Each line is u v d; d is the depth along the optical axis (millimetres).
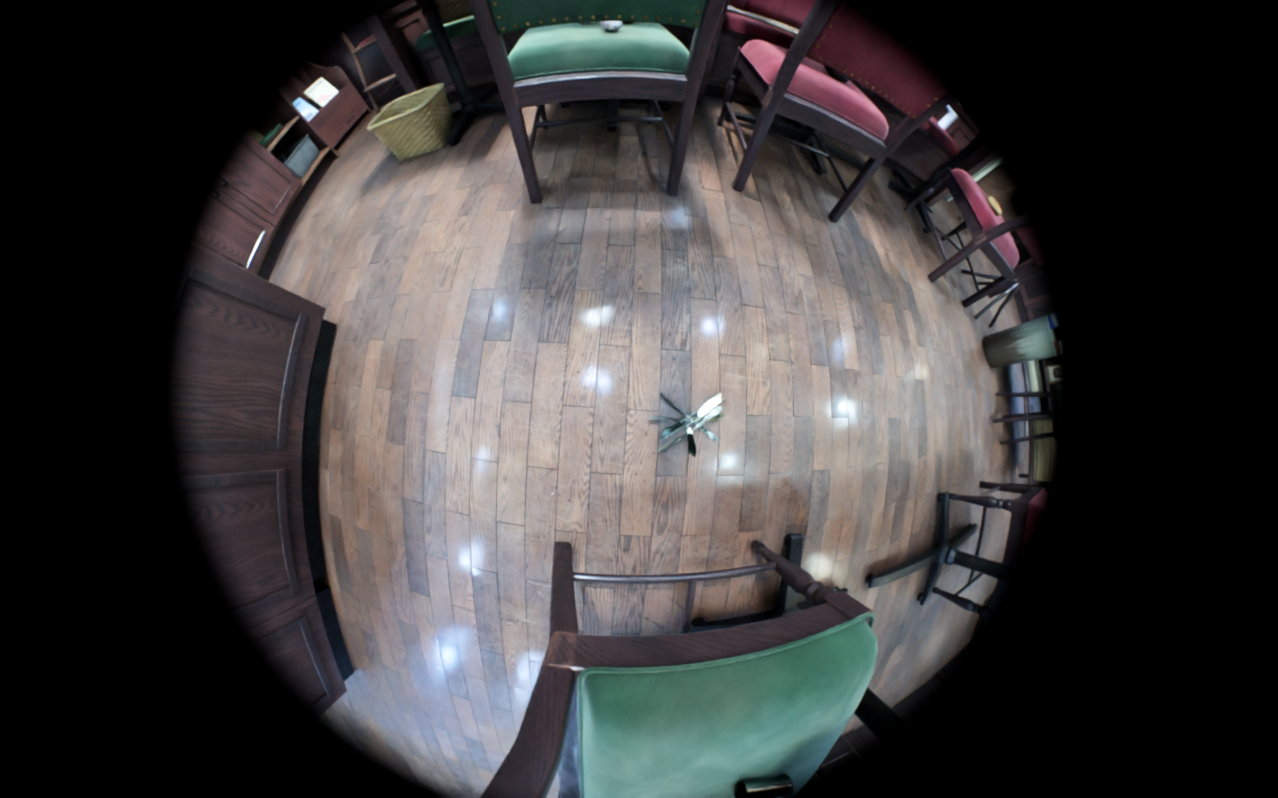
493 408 573
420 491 535
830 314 627
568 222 656
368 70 601
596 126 745
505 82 322
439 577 498
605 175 691
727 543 528
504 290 620
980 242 386
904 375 603
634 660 204
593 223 656
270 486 336
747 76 447
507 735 391
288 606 274
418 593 485
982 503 367
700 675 175
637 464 558
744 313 619
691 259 641
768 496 546
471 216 664
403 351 592
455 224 660
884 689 373
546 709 132
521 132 452
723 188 694
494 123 761
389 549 503
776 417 577
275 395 378
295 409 445
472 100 682
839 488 547
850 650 153
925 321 644
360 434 553
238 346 261
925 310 654
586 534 531
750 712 128
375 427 557
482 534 524
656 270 633
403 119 535
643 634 486
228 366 237
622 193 677
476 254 639
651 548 527
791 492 547
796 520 535
